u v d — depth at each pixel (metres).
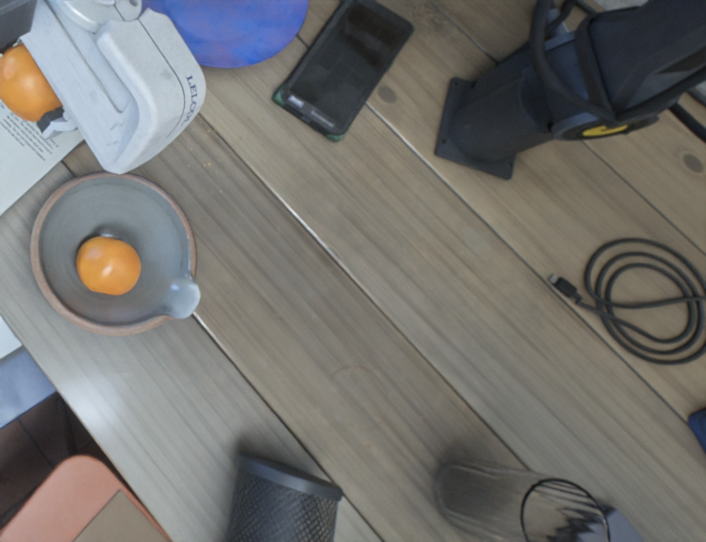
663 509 0.518
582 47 0.459
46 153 0.594
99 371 0.546
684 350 0.548
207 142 0.603
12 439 1.229
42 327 0.556
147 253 0.547
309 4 0.644
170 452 0.529
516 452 0.529
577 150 0.602
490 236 0.579
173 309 0.501
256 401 0.540
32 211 0.584
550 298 0.564
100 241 0.516
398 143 0.603
